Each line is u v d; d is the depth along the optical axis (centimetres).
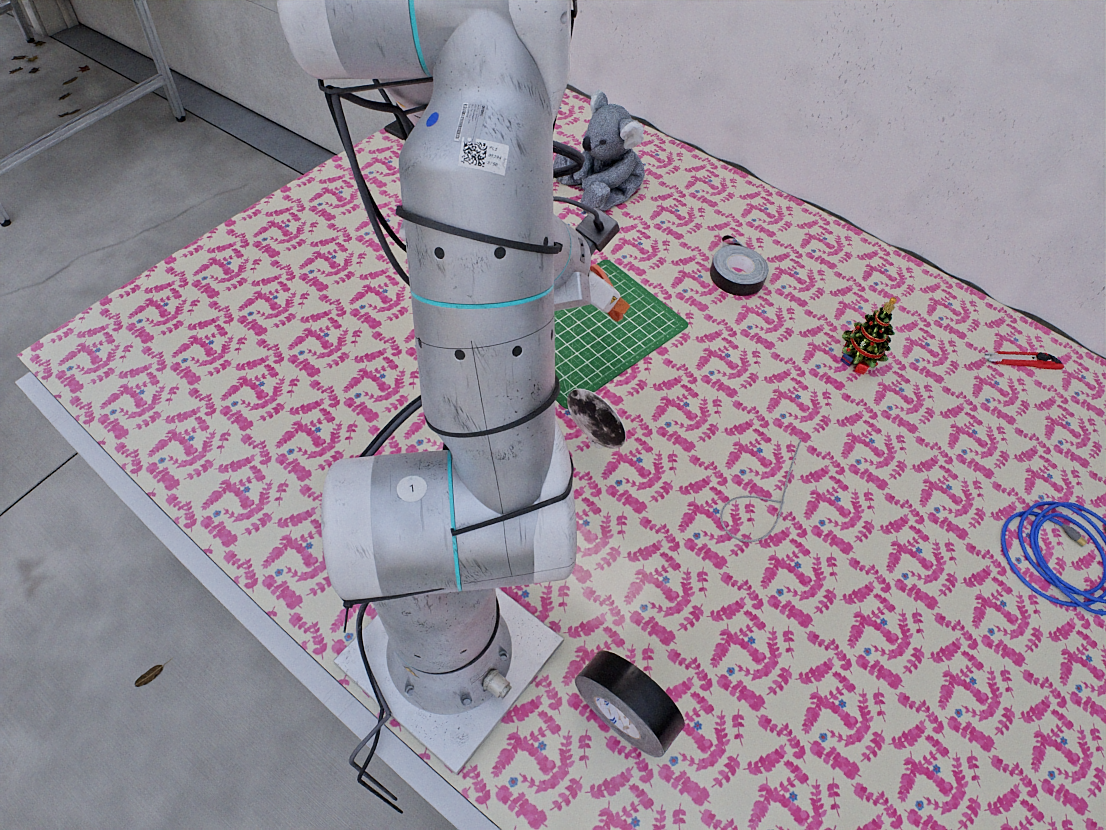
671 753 84.6
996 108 116.0
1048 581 100.8
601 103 135.1
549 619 93.6
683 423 113.9
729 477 108.5
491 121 42.5
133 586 169.2
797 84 135.1
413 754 82.9
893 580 100.0
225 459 104.4
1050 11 101.7
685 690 89.2
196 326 119.2
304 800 144.9
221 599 92.1
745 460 110.5
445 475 55.6
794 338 126.6
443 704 83.4
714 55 142.7
